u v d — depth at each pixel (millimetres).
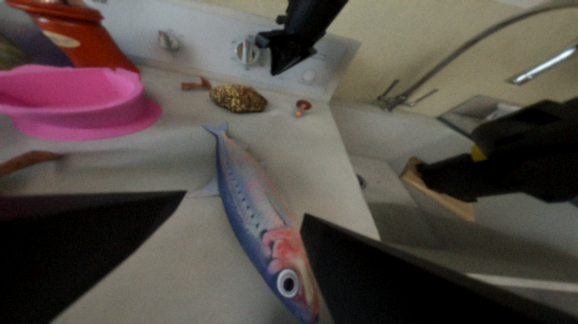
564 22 326
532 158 106
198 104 247
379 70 459
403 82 485
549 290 820
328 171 182
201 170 148
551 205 305
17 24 195
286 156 189
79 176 122
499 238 349
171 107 225
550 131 100
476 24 344
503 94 486
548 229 299
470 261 253
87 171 126
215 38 292
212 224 113
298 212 133
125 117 160
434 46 390
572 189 104
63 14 181
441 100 530
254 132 216
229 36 288
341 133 585
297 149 204
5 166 105
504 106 439
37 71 156
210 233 108
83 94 191
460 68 430
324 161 195
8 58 163
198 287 86
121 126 169
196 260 95
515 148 114
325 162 194
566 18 321
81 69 180
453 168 163
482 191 147
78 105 181
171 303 80
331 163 195
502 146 118
